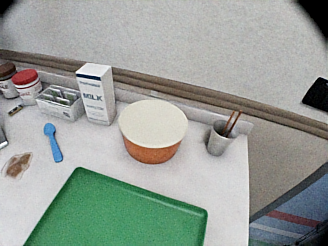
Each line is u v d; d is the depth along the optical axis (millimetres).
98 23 453
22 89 517
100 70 422
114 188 394
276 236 1147
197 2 352
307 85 392
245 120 520
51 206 342
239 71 432
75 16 454
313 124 450
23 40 566
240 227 355
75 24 472
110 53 511
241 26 358
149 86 545
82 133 502
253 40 370
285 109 459
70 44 527
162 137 395
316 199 1355
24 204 350
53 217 338
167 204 378
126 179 415
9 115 531
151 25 419
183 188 410
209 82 481
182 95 531
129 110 451
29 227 320
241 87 460
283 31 333
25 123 512
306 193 1395
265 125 518
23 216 333
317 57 338
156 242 325
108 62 536
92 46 511
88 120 540
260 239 1134
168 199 374
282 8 302
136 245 319
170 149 408
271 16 322
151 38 443
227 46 399
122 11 413
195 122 571
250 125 516
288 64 377
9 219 324
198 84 496
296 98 426
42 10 463
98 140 489
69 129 509
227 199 398
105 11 424
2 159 419
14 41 580
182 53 447
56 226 327
